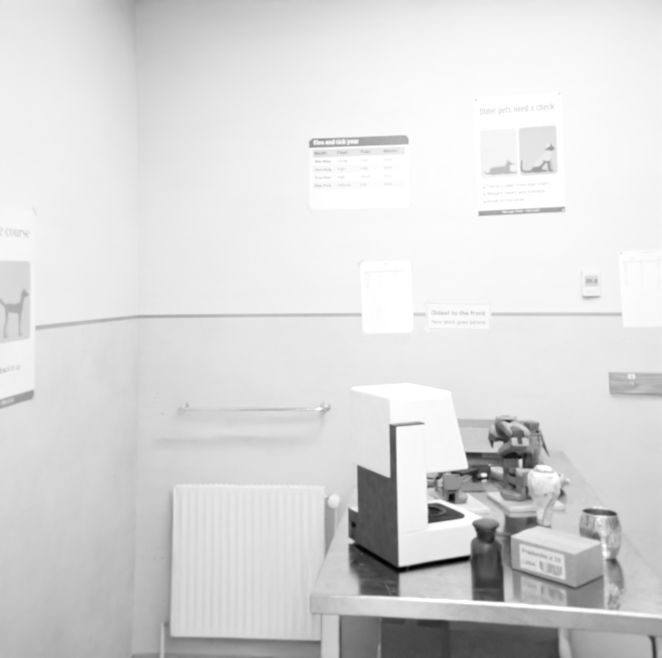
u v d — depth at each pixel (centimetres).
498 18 338.8
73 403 292.9
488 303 335.2
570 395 330.1
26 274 261.3
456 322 336.7
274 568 336.9
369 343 341.1
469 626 332.4
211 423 348.5
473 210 337.5
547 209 333.6
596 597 178.4
